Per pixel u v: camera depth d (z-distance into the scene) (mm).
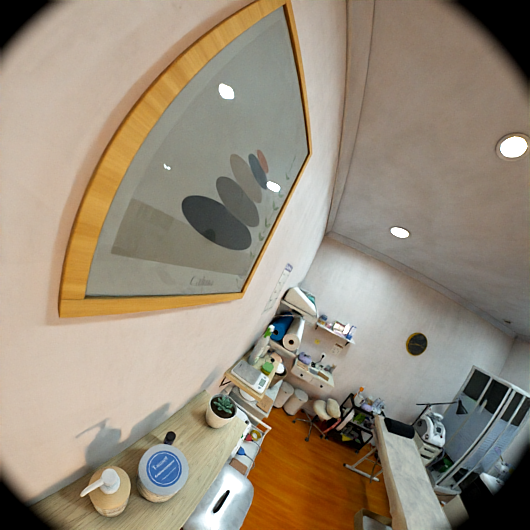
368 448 1447
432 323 1572
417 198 782
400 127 477
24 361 55
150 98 69
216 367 521
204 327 316
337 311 2163
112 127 70
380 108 457
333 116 437
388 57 250
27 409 50
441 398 1258
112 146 68
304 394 2008
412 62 216
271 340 1093
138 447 223
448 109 263
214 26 65
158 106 76
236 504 299
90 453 119
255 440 836
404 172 688
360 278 2101
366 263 2093
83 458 105
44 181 50
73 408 97
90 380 117
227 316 398
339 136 640
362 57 294
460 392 1112
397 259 1805
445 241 895
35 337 64
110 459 162
